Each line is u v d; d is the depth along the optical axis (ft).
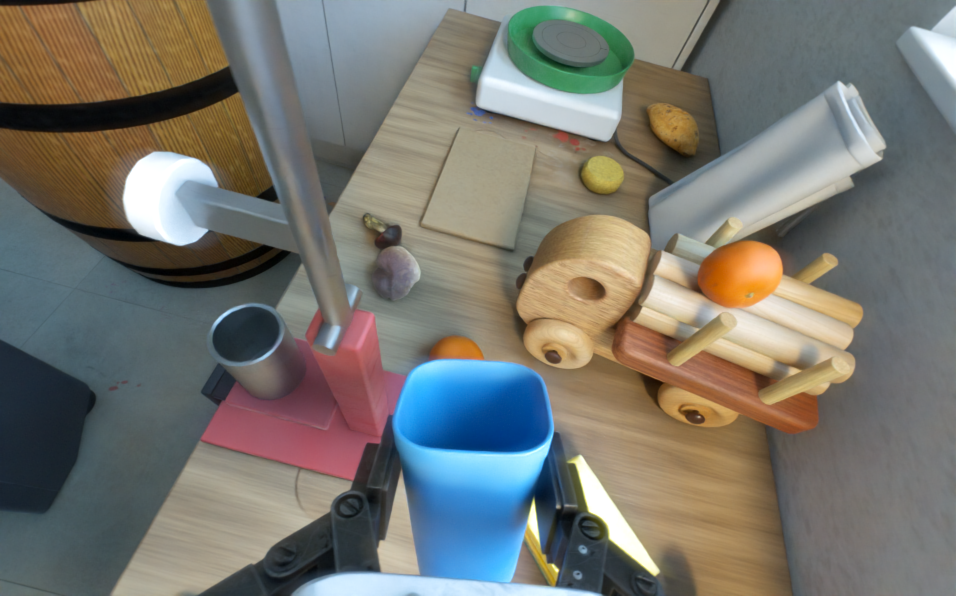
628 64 2.086
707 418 1.320
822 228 1.455
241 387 0.987
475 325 1.483
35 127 2.177
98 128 2.252
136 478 3.012
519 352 1.453
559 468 0.531
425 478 0.507
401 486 1.177
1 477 2.467
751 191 1.415
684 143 2.099
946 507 0.907
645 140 2.226
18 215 3.978
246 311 0.881
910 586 0.934
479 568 0.576
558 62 2.112
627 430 1.362
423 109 2.085
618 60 2.207
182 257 3.275
